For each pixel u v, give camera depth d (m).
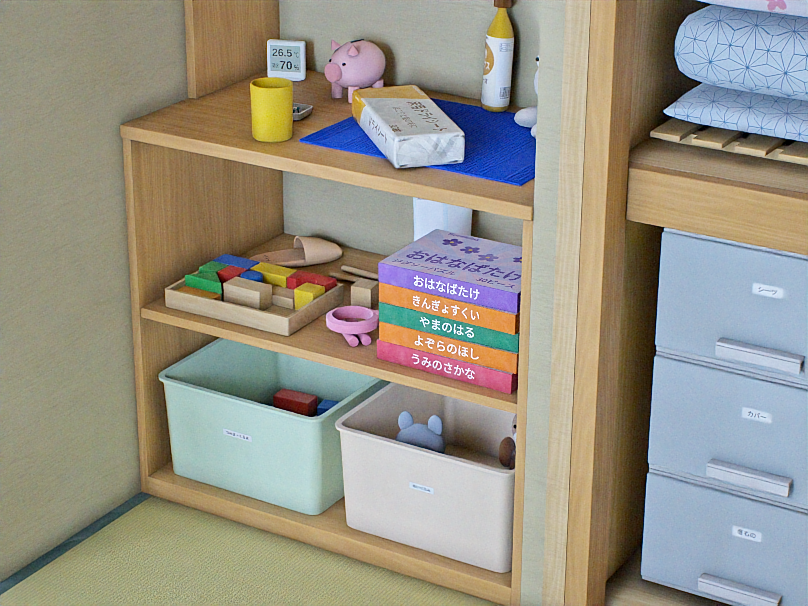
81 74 3.375
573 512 3.259
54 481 3.547
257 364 3.991
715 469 3.288
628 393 3.389
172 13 3.568
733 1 3.023
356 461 3.512
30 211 3.331
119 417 3.683
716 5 3.148
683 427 3.321
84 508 3.645
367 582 3.475
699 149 3.170
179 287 3.659
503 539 3.400
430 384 3.334
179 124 3.500
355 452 3.505
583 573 3.291
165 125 3.494
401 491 3.481
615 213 3.067
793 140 3.219
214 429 3.674
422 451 3.409
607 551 3.459
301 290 3.591
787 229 2.969
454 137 3.260
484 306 3.263
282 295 3.623
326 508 3.646
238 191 3.845
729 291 3.186
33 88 3.272
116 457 3.701
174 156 3.633
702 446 3.314
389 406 3.666
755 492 3.304
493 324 3.260
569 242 3.084
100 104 3.438
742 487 3.300
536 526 3.310
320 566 3.527
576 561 3.290
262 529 3.657
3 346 3.342
